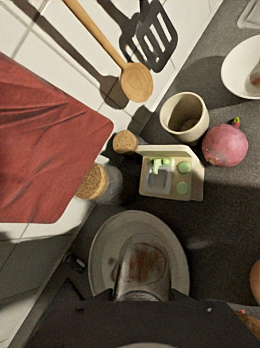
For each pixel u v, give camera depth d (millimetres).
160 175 326
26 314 483
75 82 298
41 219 271
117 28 306
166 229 369
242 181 344
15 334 484
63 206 290
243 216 330
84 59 291
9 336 482
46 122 223
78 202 434
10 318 452
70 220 443
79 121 249
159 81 440
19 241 364
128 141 374
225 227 338
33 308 480
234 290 310
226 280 318
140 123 462
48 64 259
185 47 450
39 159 246
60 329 121
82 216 468
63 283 452
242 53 356
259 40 340
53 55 258
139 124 461
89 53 293
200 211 363
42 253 427
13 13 211
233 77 364
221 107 395
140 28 286
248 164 347
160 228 379
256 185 333
